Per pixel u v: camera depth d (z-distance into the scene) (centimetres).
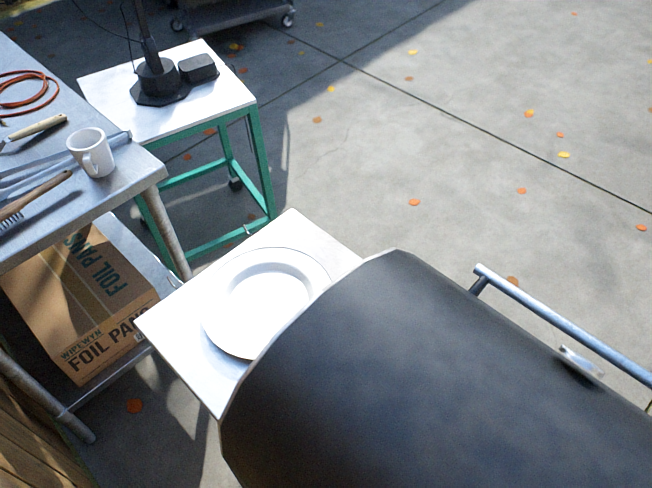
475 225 230.3
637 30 332.1
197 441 173.4
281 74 317.1
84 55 342.7
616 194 238.8
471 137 270.0
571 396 67.3
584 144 262.5
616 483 58.6
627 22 339.2
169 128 159.6
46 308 157.0
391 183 250.2
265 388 71.6
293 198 246.5
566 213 232.5
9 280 164.7
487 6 361.9
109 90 174.9
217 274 104.4
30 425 143.4
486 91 296.0
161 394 184.8
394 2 372.0
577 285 207.2
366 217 236.4
